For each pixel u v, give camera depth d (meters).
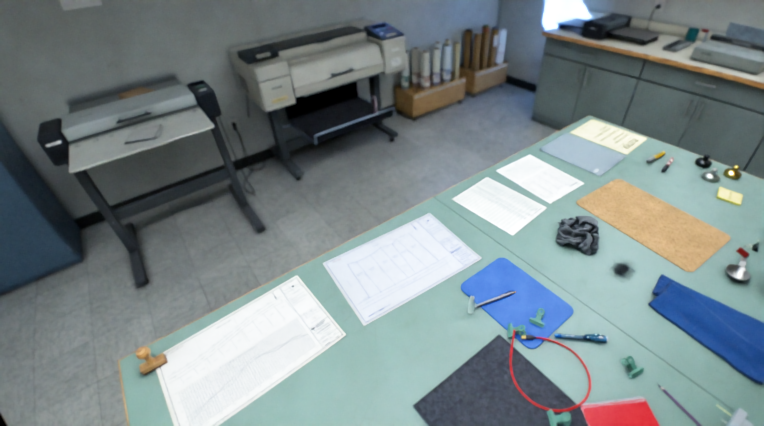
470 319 0.998
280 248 2.514
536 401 0.818
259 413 0.829
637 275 1.084
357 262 1.180
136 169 2.814
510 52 4.428
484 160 3.259
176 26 2.523
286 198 2.957
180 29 2.546
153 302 2.197
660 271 1.091
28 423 1.642
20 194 2.084
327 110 3.269
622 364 0.876
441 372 0.887
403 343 0.952
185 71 2.693
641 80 2.816
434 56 3.719
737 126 2.436
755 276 1.055
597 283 1.069
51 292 2.289
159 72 2.597
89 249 2.591
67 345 1.984
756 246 1.129
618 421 0.769
